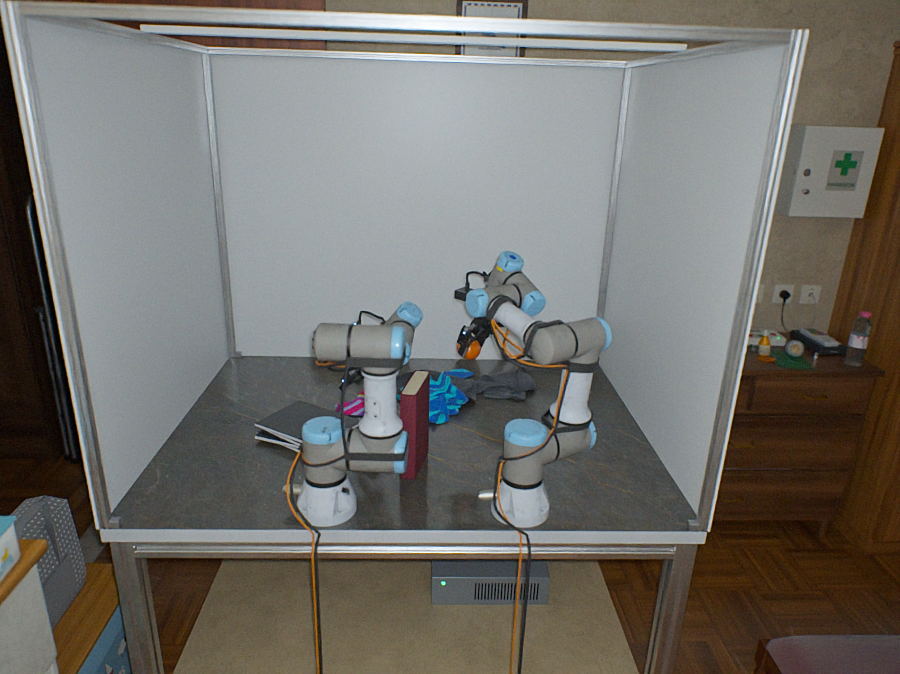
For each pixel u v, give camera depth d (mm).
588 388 1391
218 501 1451
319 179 2065
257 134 2013
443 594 1989
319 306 2208
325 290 2189
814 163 2490
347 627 1906
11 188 2766
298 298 2196
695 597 2401
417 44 2421
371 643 1853
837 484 2624
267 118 1998
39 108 1081
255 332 2232
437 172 2070
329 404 1923
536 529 1390
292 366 2183
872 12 2443
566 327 1311
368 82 1972
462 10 2371
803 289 2798
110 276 1378
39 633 1247
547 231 2146
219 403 1907
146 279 1558
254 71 1951
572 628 1928
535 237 2151
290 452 1658
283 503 1451
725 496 2623
